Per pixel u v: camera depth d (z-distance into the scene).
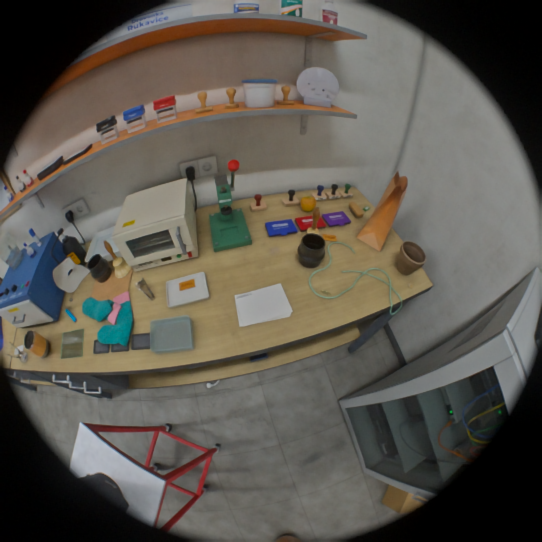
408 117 0.757
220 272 0.717
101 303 0.587
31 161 0.394
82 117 0.416
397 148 0.920
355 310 0.629
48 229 0.667
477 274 0.640
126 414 1.037
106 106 0.439
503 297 0.488
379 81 0.595
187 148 0.713
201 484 0.680
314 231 0.753
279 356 1.212
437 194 0.798
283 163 0.891
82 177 0.599
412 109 0.715
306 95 0.564
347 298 0.656
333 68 0.549
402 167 0.983
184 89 0.518
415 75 0.543
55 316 0.535
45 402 0.860
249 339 0.578
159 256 0.674
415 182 0.926
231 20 0.260
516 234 0.392
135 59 0.349
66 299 0.620
